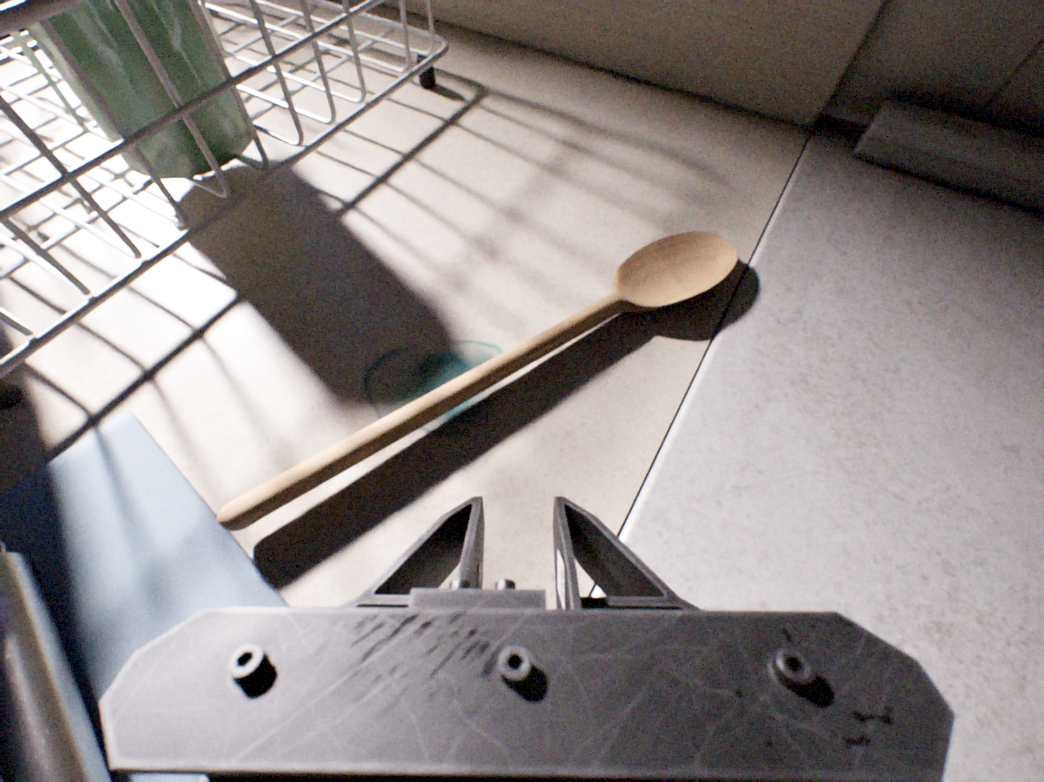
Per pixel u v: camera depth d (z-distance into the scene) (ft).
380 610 0.228
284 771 0.175
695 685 0.196
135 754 0.180
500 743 0.180
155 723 0.189
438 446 0.686
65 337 0.788
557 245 0.903
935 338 0.780
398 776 0.175
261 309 0.820
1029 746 0.500
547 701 0.192
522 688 0.197
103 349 0.775
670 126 1.110
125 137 0.661
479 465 0.671
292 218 0.942
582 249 0.897
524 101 1.166
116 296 0.835
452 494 0.649
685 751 0.177
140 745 0.183
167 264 0.876
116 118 0.641
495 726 0.185
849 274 0.854
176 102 0.695
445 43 1.153
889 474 0.657
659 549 0.605
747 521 0.623
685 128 1.106
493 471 0.666
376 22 1.234
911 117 0.942
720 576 0.588
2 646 0.481
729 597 0.575
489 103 1.161
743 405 0.714
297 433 0.697
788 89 1.060
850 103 1.047
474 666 0.205
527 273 0.864
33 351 0.687
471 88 1.197
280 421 0.707
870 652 0.206
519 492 0.650
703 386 0.731
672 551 0.603
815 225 0.922
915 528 0.619
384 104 1.159
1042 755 0.497
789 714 0.186
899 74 0.970
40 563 0.596
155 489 0.647
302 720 0.188
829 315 0.805
